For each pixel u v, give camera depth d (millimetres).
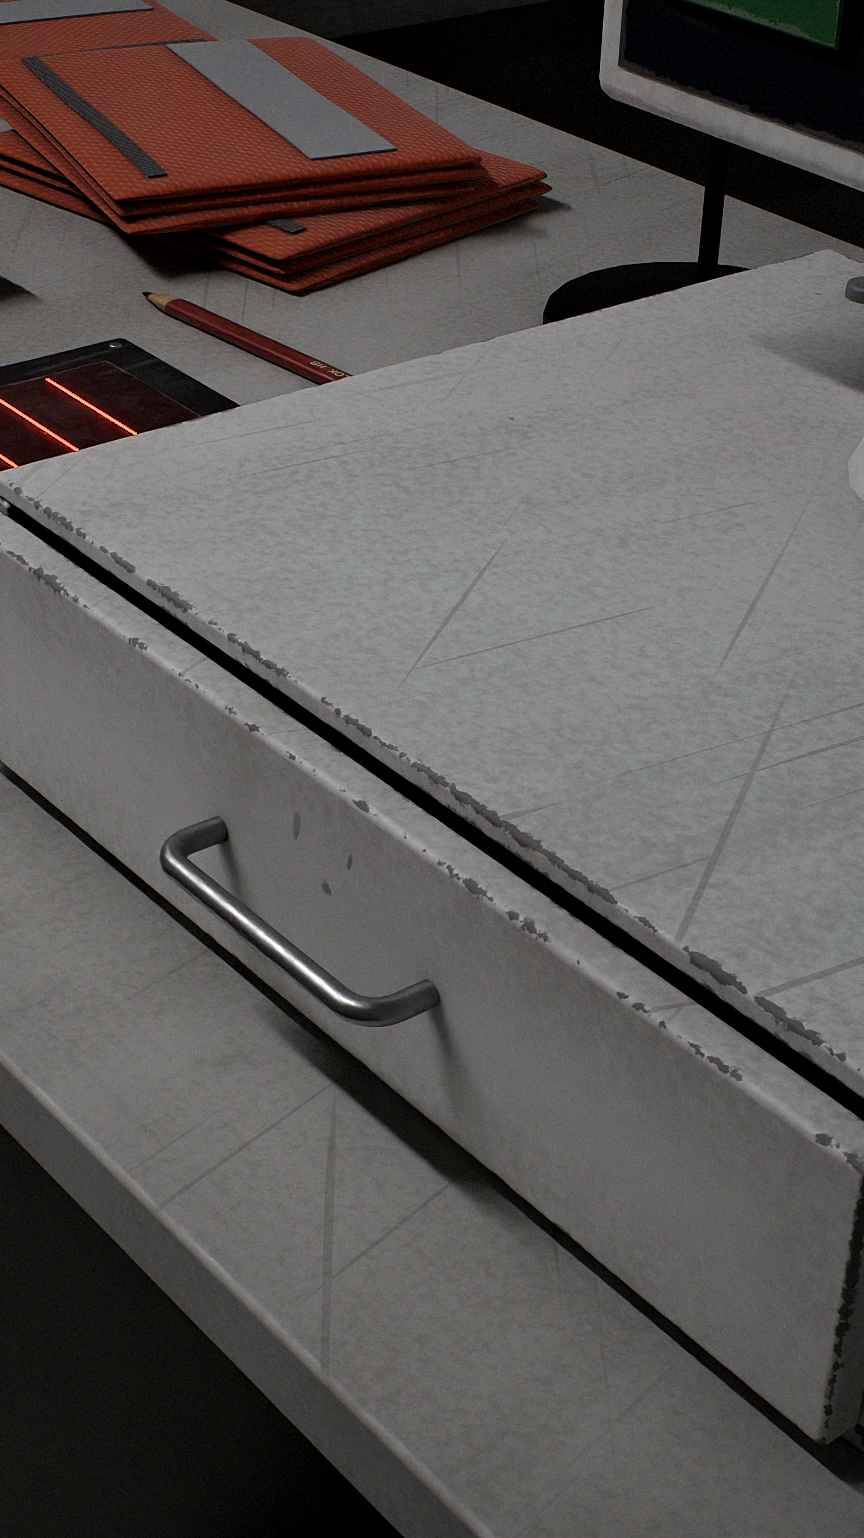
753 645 726
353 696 692
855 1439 599
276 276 1264
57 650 778
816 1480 592
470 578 757
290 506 796
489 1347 627
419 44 5509
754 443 852
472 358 909
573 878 621
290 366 1168
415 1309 637
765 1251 579
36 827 826
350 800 667
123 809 776
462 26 5653
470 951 641
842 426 867
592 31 5657
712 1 796
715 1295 601
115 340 1166
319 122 1347
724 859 628
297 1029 737
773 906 610
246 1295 641
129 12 1628
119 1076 715
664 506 806
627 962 605
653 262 1295
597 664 713
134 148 1298
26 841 818
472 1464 593
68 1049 725
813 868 626
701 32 811
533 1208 672
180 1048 727
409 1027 678
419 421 858
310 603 739
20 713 814
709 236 1205
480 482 817
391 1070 693
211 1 1752
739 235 1361
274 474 816
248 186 1273
